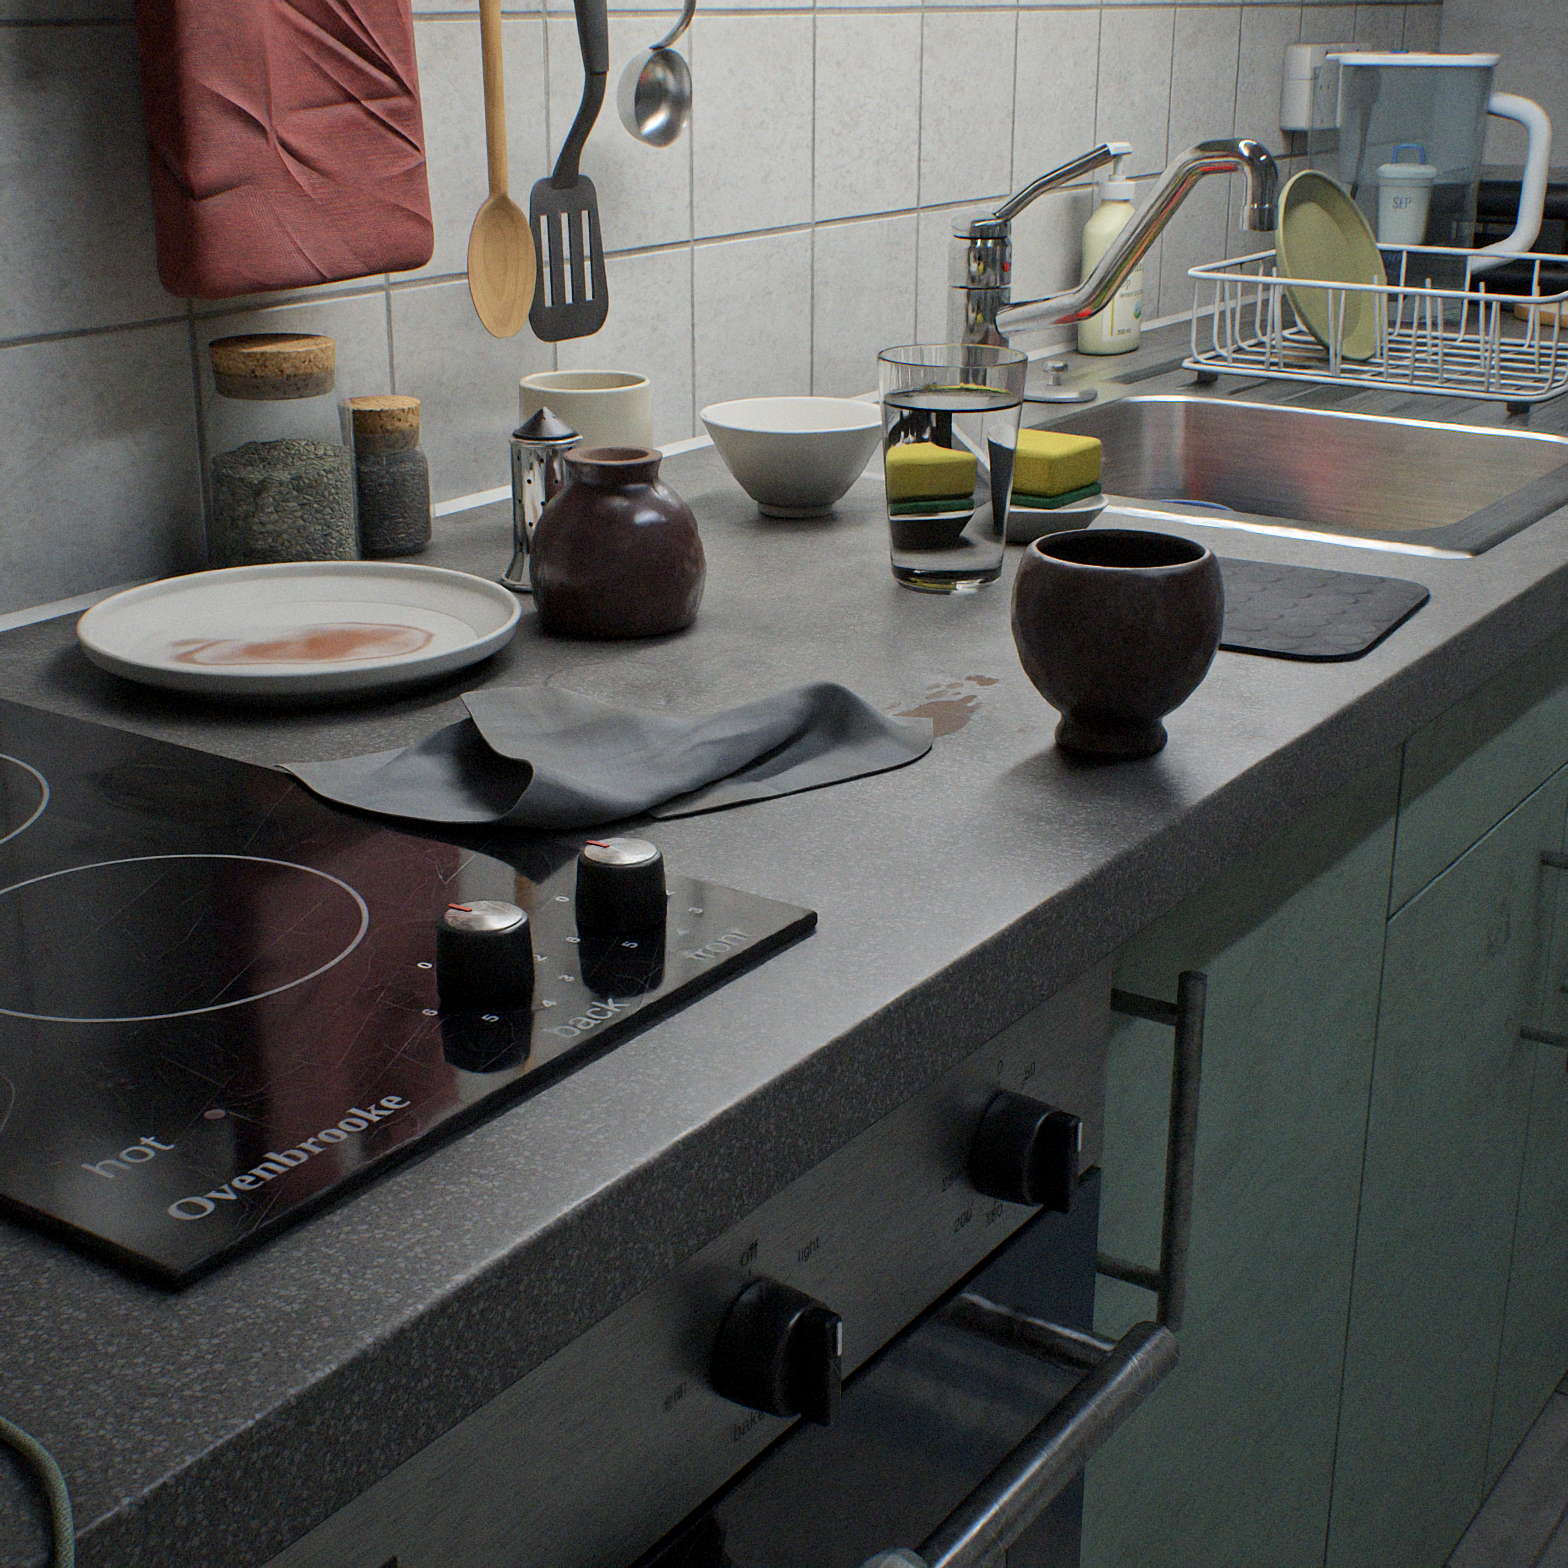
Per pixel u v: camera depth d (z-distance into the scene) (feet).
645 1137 2.136
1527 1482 6.500
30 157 3.693
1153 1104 3.429
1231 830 3.123
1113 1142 3.329
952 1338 2.810
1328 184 6.370
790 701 3.156
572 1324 2.036
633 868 2.521
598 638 3.763
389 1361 1.832
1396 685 3.584
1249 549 4.368
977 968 2.565
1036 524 4.369
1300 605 3.931
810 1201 2.451
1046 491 4.340
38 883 2.681
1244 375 6.145
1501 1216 5.359
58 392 3.824
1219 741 3.258
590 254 4.682
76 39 3.722
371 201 4.023
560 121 4.731
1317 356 6.426
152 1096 2.169
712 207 5.213
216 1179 2.019
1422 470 5.634
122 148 3.838
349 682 3.339
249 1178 2.019
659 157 5.021
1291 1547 4.459
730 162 5.237
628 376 4.434
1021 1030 2.806
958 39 5.945
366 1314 1.851
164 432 4.026
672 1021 2.375
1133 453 5.967
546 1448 2.127
